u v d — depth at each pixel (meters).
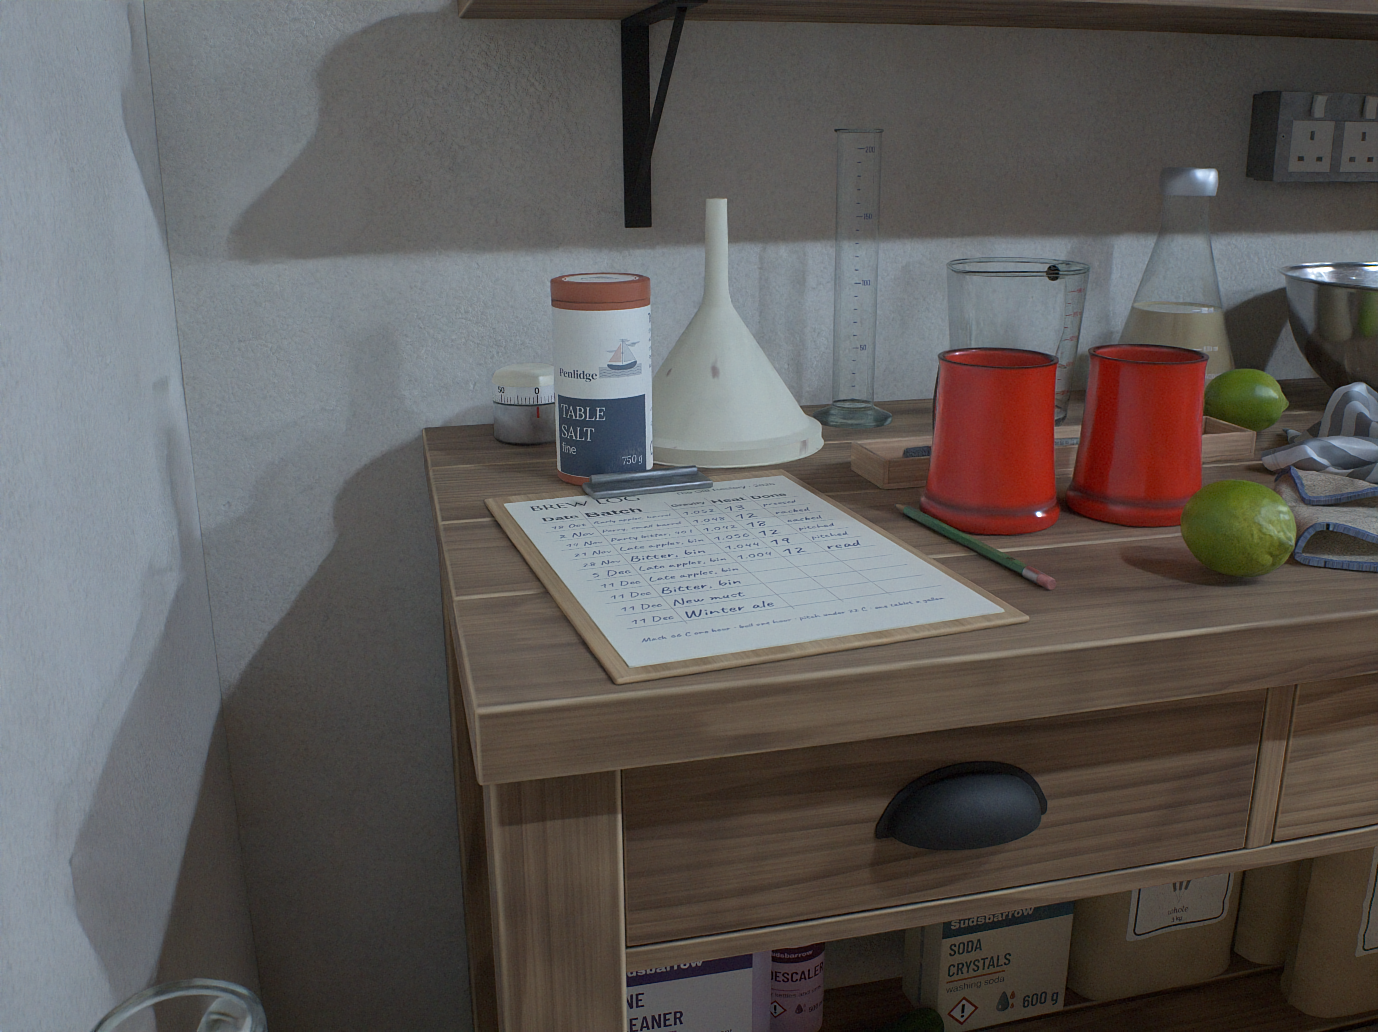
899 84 1.162
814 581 0.727
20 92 0.627
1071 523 0.847
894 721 0.635
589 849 0.645
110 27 0.862
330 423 1.125
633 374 0.923
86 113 0.775
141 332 0.913
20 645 0.568
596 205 1.128
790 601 0.696
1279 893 1.365
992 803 0.687
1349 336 1.121
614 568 0.751
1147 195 1.251
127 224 0.886
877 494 0.918
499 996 0.694
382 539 1.165
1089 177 1.231
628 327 0.911
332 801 1.224
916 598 0.699
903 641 0.653
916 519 0.848
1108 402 0.836
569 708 0.591
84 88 0.773
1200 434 0.841
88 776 0.669
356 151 1.068
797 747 0.626
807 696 0.619
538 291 1.136
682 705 0.604
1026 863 0.730
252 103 1.038
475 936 1.206
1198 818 0.752
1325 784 0.770
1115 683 0.661
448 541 0.819
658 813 0.663
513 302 1.134
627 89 1.095
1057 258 1.247
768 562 0.759
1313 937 1.293
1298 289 1.168
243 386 1.098
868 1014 1.328
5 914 0.514
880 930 0.718
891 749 0.686
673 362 1.035
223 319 1.079
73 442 0.693
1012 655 0.641
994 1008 1.302
